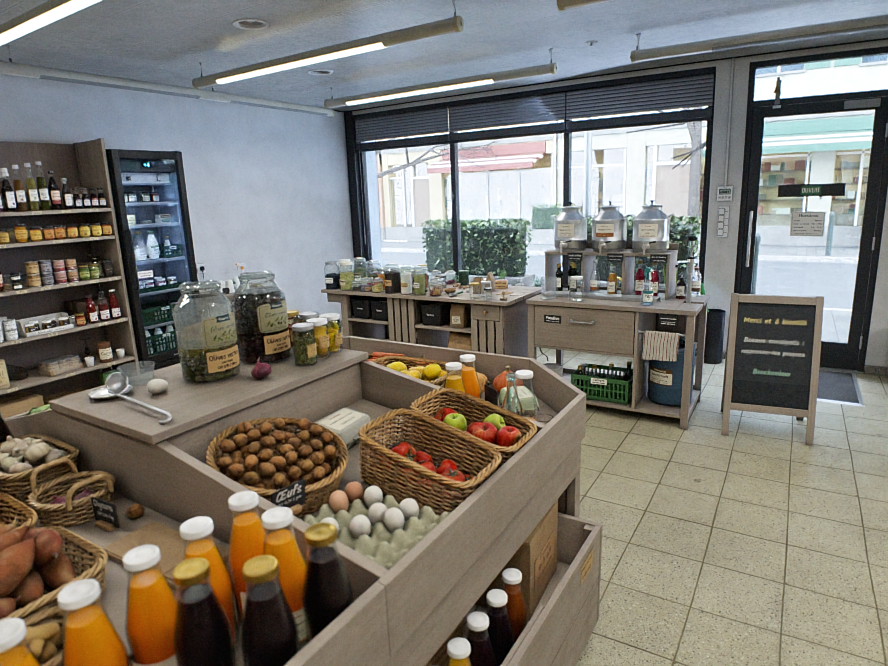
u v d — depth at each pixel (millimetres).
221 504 1214
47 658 854
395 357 2219
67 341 4329
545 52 4262
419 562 1060
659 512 2711
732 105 4661
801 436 3461
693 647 1891
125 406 1491
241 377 1709
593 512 2738
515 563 1647
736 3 3224
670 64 4787
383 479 1375
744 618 2008
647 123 5038
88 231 4032
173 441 1356
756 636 1922
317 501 1310
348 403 1898
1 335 3631
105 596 1067
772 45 4206
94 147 4101
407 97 5962
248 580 820
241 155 5581
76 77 3753
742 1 3190
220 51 3862
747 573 2246
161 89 4270
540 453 1552
